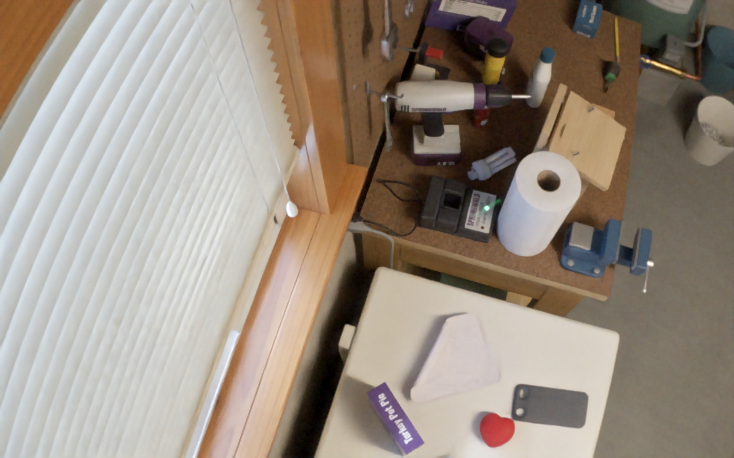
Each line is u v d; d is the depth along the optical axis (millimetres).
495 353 1302
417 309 1341
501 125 1447
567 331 1315
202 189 604
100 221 430
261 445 935
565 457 1215
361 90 1003
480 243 1340
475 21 1444
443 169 1406
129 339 528
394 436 1114
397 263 1540
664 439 2010
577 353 1297
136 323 533
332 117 893
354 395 1276
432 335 1320
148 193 486
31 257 352
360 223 1311
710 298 2199
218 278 707
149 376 580
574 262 1305
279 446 1294
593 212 1362
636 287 2225
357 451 1233
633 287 2225
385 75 1175
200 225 614
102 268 441
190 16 471
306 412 1534
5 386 343
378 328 1327
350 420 1257
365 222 1362
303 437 1600
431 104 1190
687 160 2421
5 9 223
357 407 1267
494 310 1337
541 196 1125
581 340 1307
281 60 692
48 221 361
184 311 627
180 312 626
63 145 356
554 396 1256
